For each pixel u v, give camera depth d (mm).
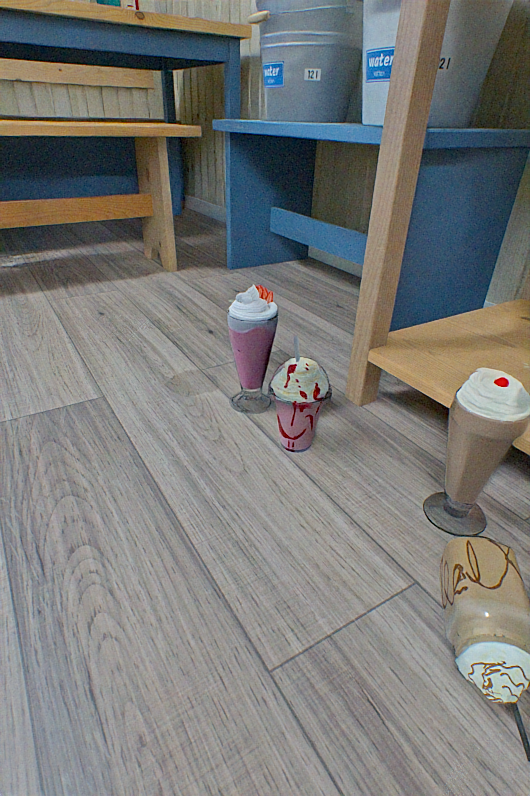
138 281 1508
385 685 455
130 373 980
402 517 647
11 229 2104
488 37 887
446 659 478
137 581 548
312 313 1303
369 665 471
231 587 544
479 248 1084
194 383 951
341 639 493
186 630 497
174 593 535
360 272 1600
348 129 961
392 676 462
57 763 394
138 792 379
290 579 556
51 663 464
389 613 521
